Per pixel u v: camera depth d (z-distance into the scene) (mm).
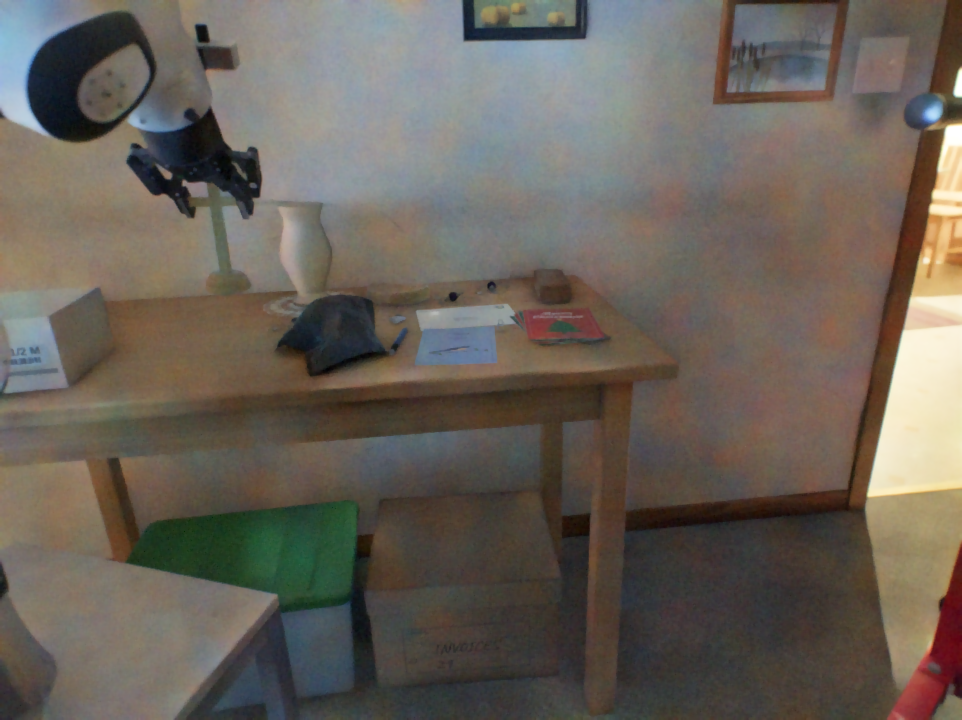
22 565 727
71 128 471
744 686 1263
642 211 1451
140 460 1522
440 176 1372
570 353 954
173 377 909
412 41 1274
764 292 1558
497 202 1405
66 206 1306
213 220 751
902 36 1381
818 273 1557
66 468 1508
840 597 1490
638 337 1016
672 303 1540
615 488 1028
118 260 1355
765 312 1578
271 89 1274
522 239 1441
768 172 1453
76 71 446
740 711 1210
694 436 1682
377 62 1280
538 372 888
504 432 1611
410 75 1295
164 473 1542
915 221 1521
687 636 1391
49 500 1531
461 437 1602
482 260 1448
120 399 838
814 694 1241
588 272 1487
